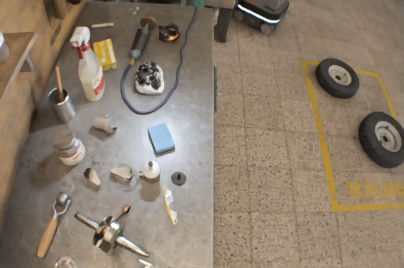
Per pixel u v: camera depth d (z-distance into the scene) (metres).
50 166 0.752
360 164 1.937
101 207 0.717
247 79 2.204
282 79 2.256
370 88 2.375
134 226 0.704
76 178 0.746
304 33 2.634
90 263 0.639
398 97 2.386
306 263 1.540
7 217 0.656
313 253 1.575
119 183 0.757
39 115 0.830
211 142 0.857
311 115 2.105
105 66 0.927
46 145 0.782
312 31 2.676
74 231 0.673
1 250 0.607
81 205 0.711
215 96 1.094
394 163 1.861
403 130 2.021
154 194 0.755
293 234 1.625
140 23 1.056
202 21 1.147
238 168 1.807
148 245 0.684
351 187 1.832
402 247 1.632
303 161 1.891
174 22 1.123
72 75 0.925
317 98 2.204
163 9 1.163
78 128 0.825
